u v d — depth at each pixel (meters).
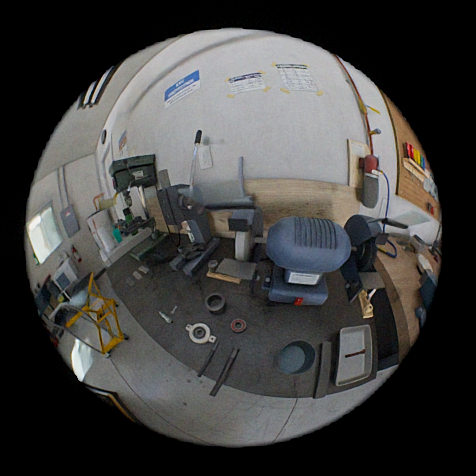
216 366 0.163
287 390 0.084
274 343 0.200
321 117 0.207
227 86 0.234
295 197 0.422
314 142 0.287
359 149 0.189
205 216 0.541
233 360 0.171
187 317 0.287
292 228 0.220
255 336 0.226
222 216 0.603
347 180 0.298
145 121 0.419
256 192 0.475
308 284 0.258
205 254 0.506
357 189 0.277
